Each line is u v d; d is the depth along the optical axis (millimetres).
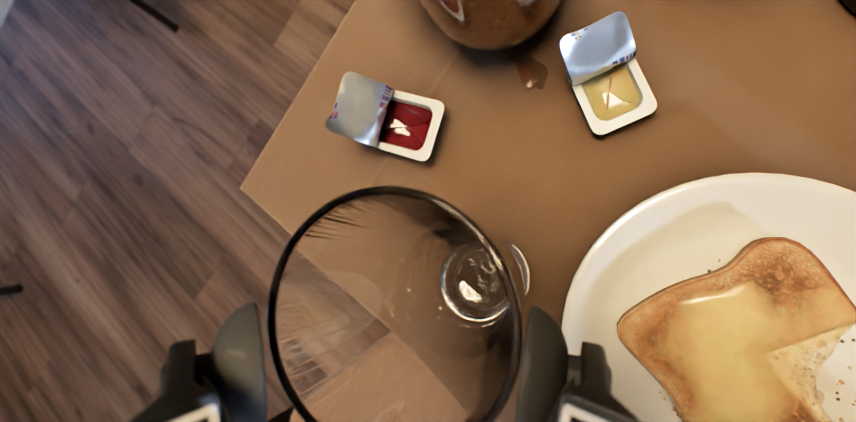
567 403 107
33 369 1589
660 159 276
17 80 1696
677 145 274
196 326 1354
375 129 314
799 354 230
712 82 269
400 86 337
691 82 273
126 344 1446
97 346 1489
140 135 1469
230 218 1330
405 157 333
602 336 270
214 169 1359
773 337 233
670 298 251
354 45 352
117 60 1521
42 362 1575
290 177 366
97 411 1475
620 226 262
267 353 1265
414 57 334
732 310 239
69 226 1562
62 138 1596
